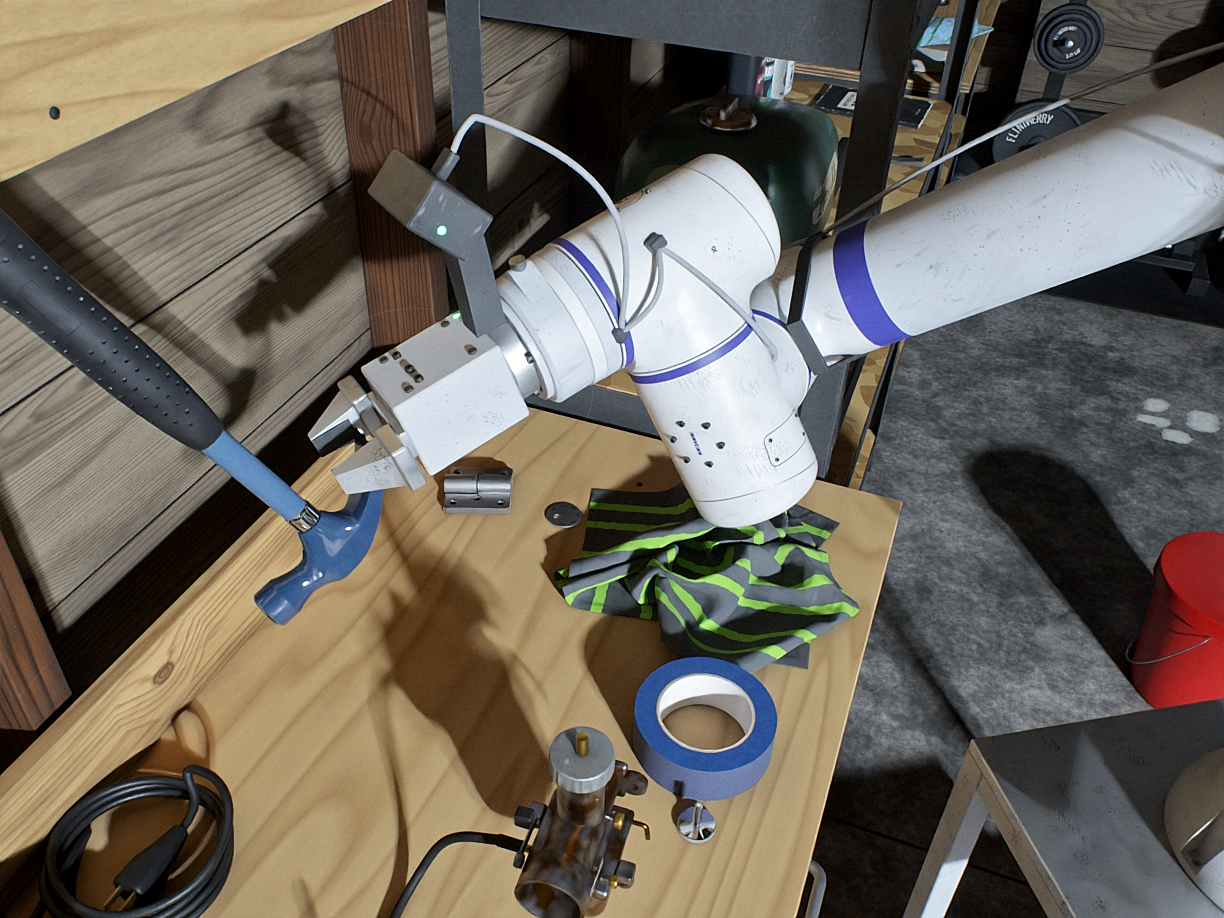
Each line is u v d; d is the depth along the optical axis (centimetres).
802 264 82.5
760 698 87.8
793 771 86.8
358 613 99.2
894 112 93.4
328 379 119.9
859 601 102.5
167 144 87.6
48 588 87.3
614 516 111.2
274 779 84.6
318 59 103.8
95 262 83.4
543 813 73.2
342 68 106.8
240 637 94.8
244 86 94.7
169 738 87.4
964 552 236.7
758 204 71.2
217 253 96.8
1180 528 245.6
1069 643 215.8
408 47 102.7
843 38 91.7
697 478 77.3
